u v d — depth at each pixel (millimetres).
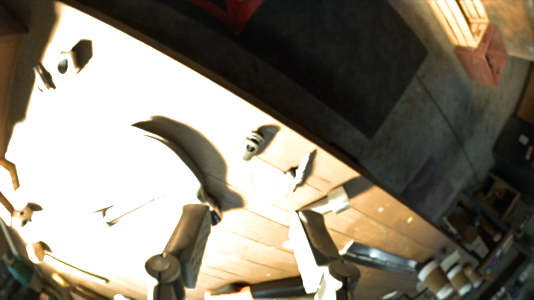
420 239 368
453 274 470
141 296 332
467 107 1287
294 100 1113
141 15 819
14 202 210
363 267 367
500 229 1448
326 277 61
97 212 228
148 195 217
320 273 66
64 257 273
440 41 1045
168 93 197
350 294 53
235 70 1012
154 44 199
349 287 56
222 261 302
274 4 896
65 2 139
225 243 286
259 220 275
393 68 1095
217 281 323
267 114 220
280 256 312
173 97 199
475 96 1256
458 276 452
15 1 97
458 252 468
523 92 1289
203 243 83
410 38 1026
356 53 1041
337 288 58
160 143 195
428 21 984
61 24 139
